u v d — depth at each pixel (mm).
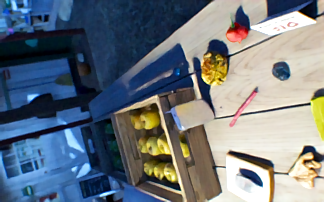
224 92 601
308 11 386
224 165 665
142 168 1017
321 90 398
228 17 536
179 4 1738
